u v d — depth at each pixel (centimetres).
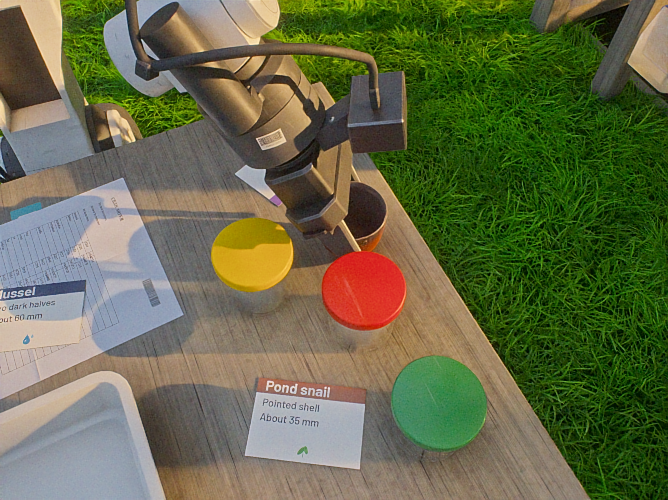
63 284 61.9
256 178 69.5
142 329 59.1
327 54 38.8
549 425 126.4
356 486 50.8
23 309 60.4
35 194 68.8
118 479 51.0
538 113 174.2
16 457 52.1
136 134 134.9
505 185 162.1
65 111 82.0
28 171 83.6
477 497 50.2
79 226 66.2
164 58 38.2
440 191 160.2
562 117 173.2
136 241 64.9
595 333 139.0
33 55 78.6
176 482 51.2
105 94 186.0
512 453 52.2
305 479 51.2
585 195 161.5
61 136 82.3
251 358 57.4
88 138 84.0
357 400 54.8
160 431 53.6
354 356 57.3
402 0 204.0
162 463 52.1
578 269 146.0
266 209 67.2
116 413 54.0
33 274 62.8
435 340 58.1
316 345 58.0
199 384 56.0
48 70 80.7
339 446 52.6
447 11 205.2
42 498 50.3
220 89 40.2
